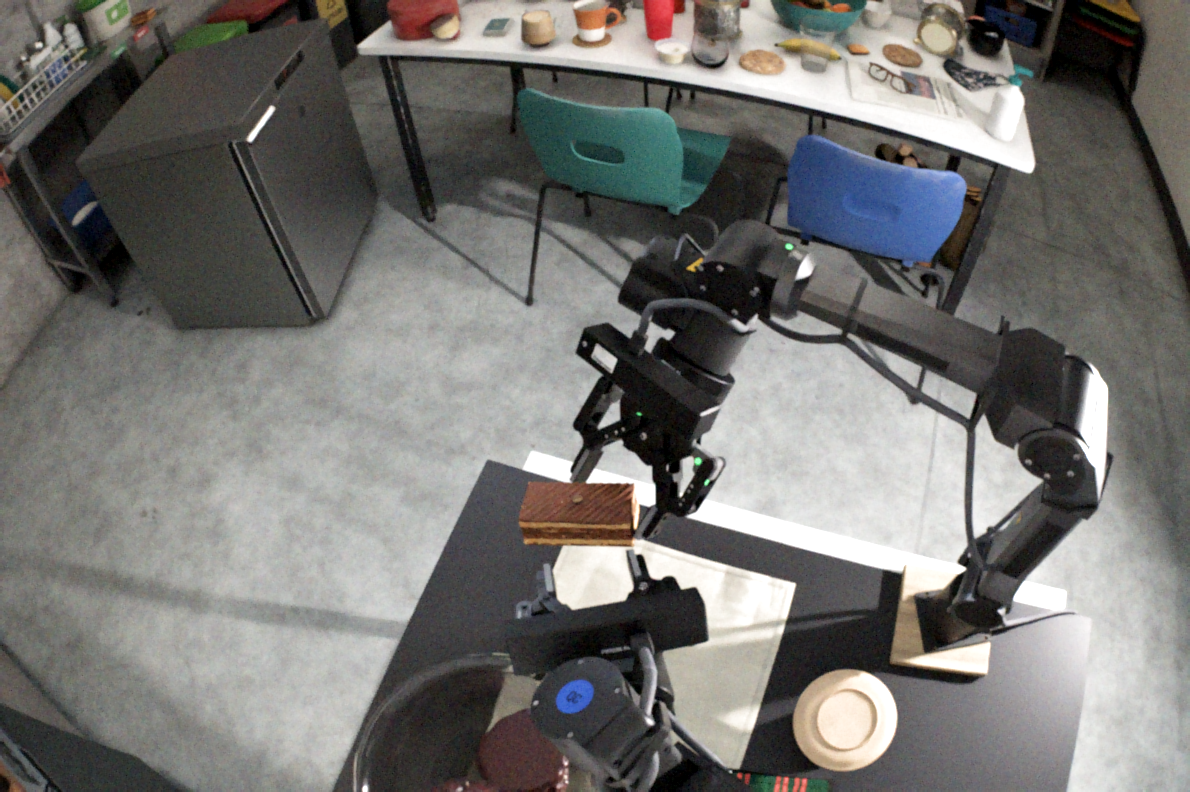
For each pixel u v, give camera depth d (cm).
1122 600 147.8
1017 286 210.2
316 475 184.2
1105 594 149.6
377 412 194.7
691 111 268.6
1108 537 158.4
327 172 200.9
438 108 281.6
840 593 81.5
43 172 205.9
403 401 196.2
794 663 77.2
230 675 152.6
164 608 162.5
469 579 85.3
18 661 150.3
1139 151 262.2
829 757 65.3
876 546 84.8
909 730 71.0
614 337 57.9
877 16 165.9
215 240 182.2
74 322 229.0
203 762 139.0
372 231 238.1
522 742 66.1
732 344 58.5
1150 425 176.6
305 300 205.1
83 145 221.8
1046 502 47.8
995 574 60.2
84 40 196.7
